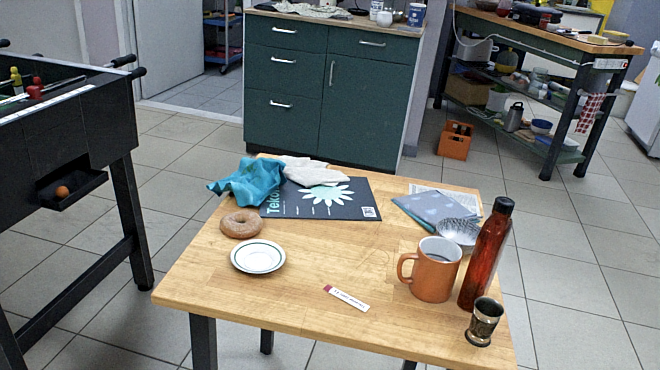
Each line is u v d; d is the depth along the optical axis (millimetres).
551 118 4260
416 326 775
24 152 1108
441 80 4034
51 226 2134
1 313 1150
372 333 753
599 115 2920
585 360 1710
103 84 1335
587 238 2473
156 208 2348
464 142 3151
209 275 840
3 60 1522
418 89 2979
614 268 2250
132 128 1514
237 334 1676
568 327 1858
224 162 2866
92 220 2206
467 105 3825
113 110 1401
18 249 1969
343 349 1660
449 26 4132
